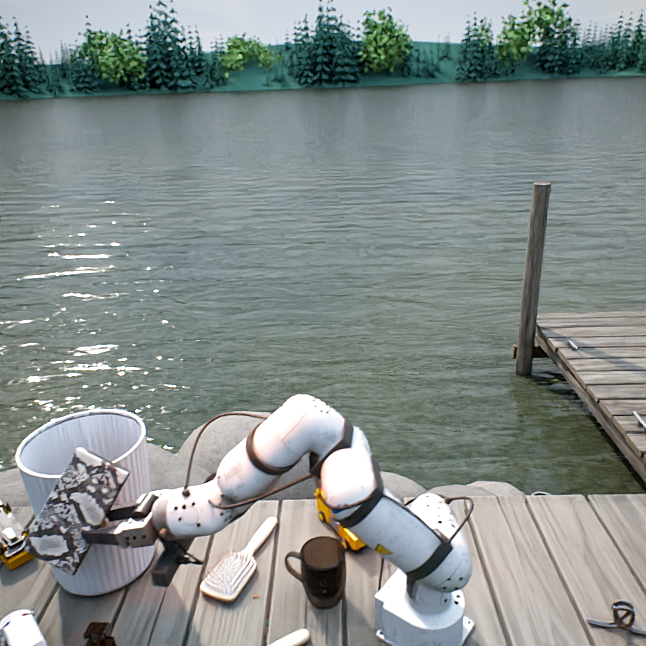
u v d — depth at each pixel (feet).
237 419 8.565
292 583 3.922
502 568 3.985
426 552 2.765
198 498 3.028
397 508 2.713
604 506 4.523
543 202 11.180
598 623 3.550
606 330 11.829
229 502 3.113
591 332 11.765
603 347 11.158
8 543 4.136
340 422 2.958
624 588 3.810
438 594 3.285
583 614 3.639
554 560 4.073
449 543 2.792
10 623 3.400
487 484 8.052
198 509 3.007
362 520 2.667
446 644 3.335
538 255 11.545
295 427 2.857
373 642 3.502
